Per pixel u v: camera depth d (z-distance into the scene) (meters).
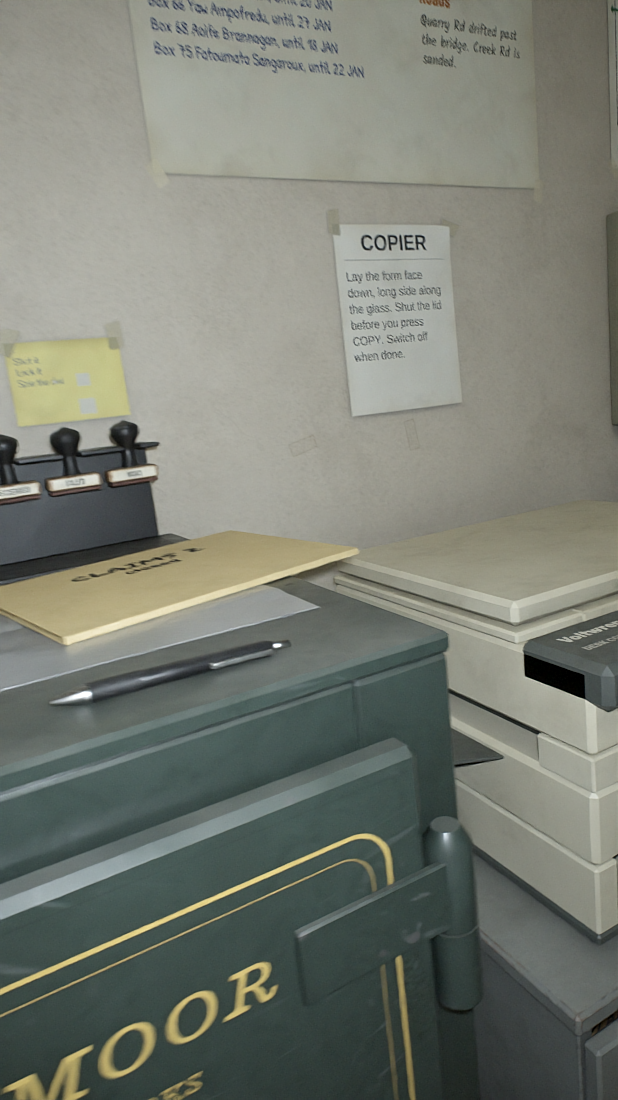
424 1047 0.452
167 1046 0.365
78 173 0.885
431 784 0.461
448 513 1.225
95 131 0.888
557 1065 0.669
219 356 0.999
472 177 1.157
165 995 0.361
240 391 1.020
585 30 1.231
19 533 0.826
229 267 0.990
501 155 1.179
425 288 1.142
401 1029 0.441
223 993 0.377
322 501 1.106
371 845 0.411
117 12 0.882
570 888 0.717
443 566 0.894
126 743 0.361
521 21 1.163
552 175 1.238
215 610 0.555
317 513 1.104
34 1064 0.333
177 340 0.969
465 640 0.790
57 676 0.451
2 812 0.337
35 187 0.864
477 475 1.244
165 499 0.989
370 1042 0.430
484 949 0.732
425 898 0.428
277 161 1.000
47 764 0.343
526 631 0.723
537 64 1.193
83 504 0.856
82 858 0.346
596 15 1.238
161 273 0.948
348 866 0.405
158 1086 0.366
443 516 1.221
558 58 1.212
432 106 1.105
